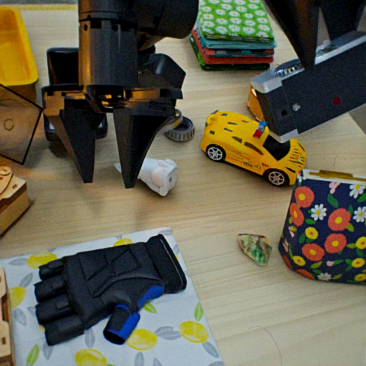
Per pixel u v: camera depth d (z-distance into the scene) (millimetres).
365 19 2919
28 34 860
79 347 479
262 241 580
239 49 837
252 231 611
